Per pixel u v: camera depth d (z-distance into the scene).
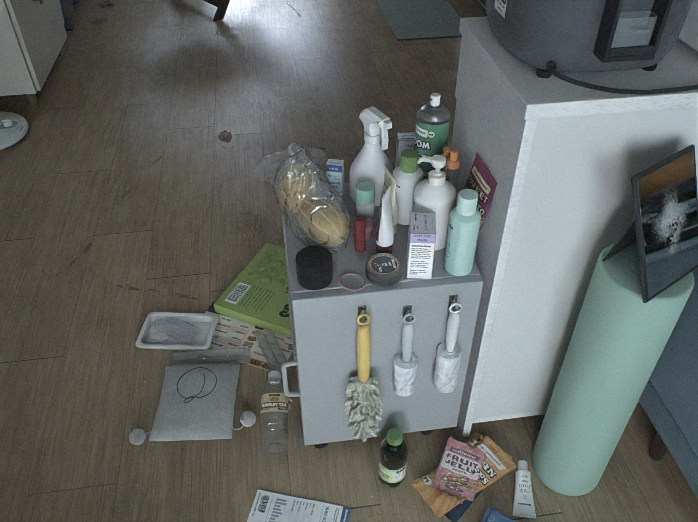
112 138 2.546
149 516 1.347
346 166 2.382
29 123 2.642
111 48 3.230
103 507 1.363
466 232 1.089
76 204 2.205
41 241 2.051
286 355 1.682
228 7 3.672
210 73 3.001
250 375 1.633
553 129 0.965
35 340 1.727
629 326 1.032
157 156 2.441
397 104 2.756
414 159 1.190
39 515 1.350
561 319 1.261
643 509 1.355
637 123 0.979
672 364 1.205
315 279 1.112
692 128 1.001
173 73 3.003
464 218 1.079
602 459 1.287
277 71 3.015
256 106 2.748
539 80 0.989
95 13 3.608
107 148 2.488
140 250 2.015
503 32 1.021
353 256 1.202
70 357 1.681
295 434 1.499
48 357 1.681
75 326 1.766
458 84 1.256
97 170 2.368
